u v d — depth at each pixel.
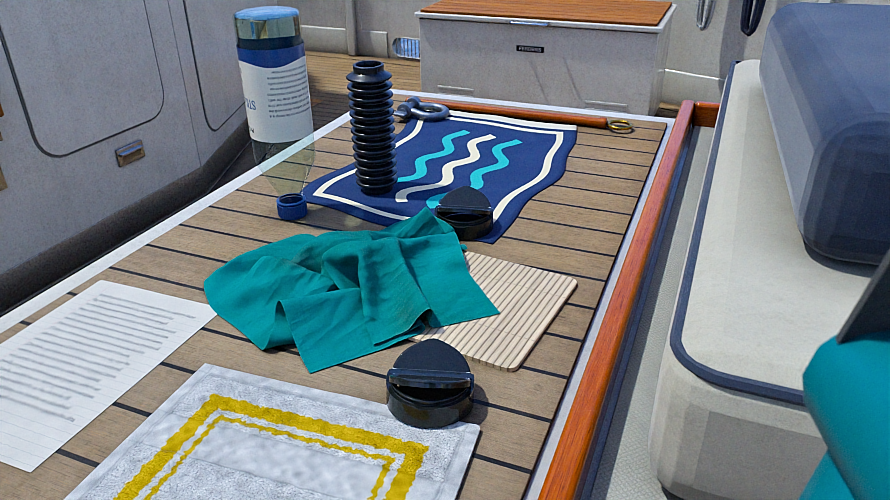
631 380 0.538
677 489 0.416
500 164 0.931
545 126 1.056
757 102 0.765
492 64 2.733
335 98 3.281
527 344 0.574
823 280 0.437
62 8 1.695
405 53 3.967
